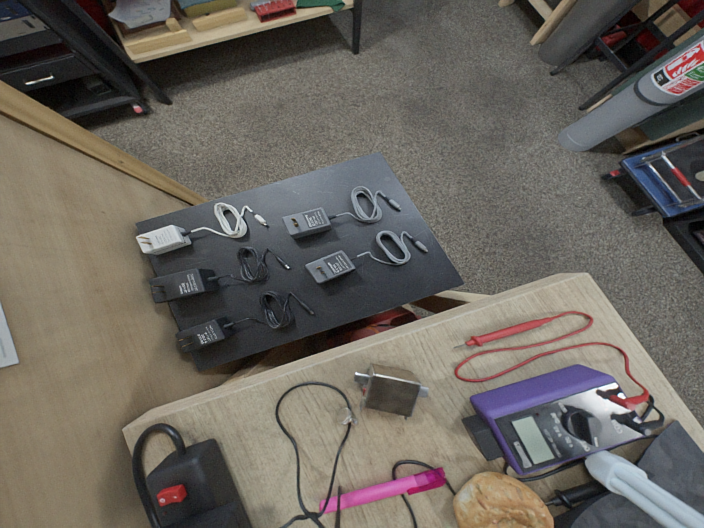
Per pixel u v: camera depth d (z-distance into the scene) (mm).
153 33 1060
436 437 234
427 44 1336
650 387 242
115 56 1140
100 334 270
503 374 244
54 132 349
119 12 1058
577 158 1218
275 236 391
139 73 1078
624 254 1134
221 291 376
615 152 1224
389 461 231
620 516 222
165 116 1259
